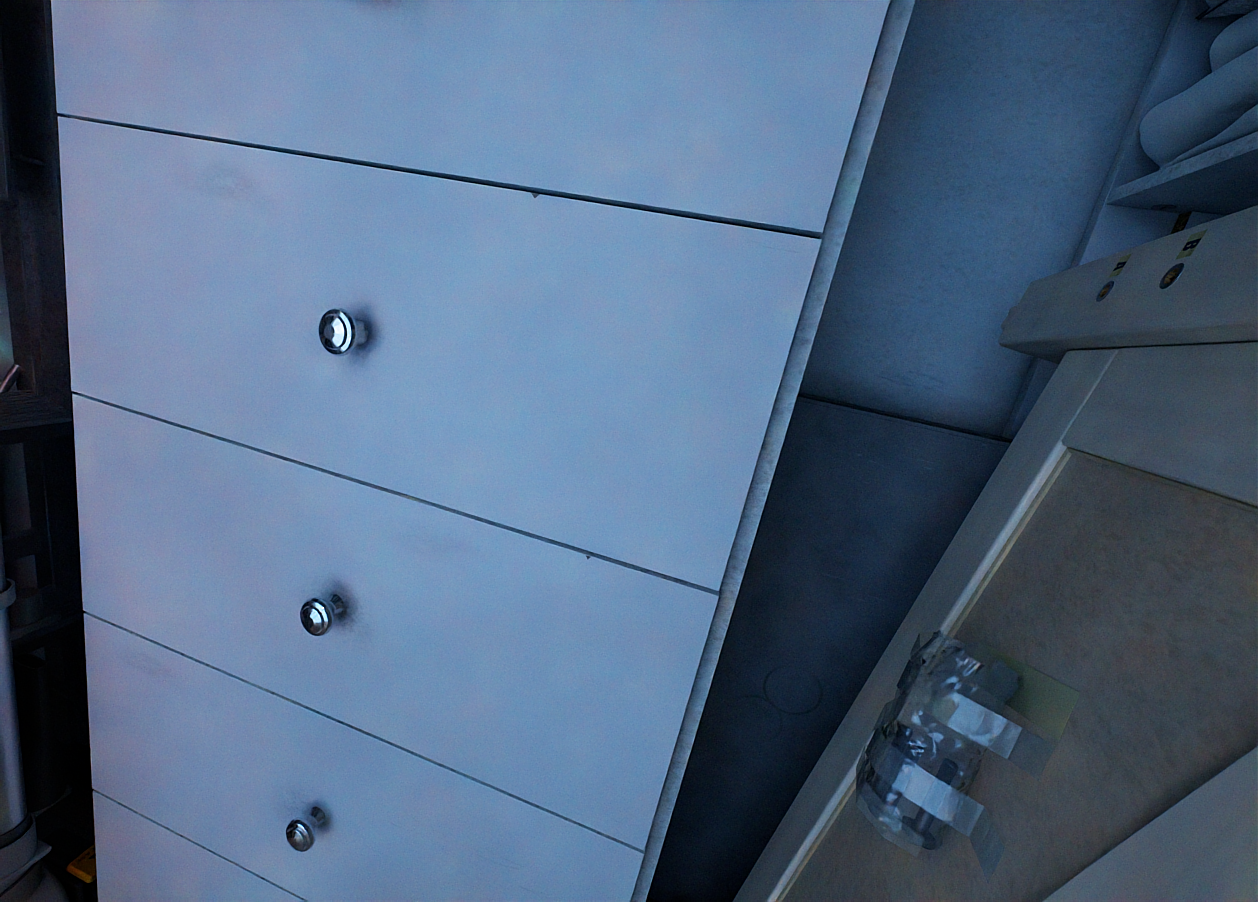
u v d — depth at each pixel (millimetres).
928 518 616
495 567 369
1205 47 509
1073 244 578
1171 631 213
